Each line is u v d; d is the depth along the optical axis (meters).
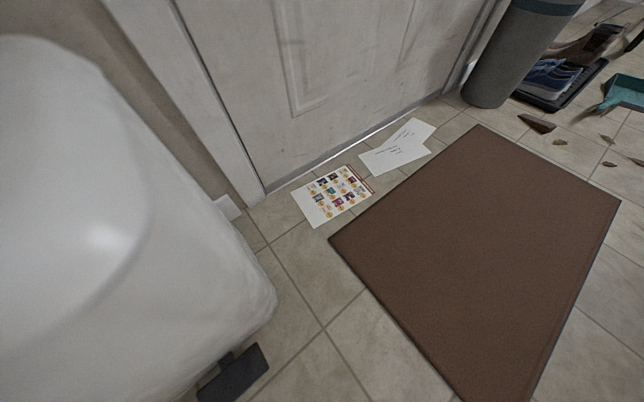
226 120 0.342
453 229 0.516
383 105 0.650
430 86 0.774
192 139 0.338
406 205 0.554
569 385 0.359
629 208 0.570
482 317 0.409
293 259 0.472
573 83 0.945
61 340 0.082
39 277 0.070
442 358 0.371
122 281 0.090
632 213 0.561
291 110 0.427
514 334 0.394
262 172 0.498
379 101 0.620
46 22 0.186
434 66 0.693
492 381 0.355
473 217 0.537
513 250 0.489
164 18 0.222
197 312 0.154
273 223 0.522
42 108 0.102
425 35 0.546
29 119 0.095
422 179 0.606
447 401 0.344
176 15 0.234
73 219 0.079
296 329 0.397
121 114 0.160
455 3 0.537
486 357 0.373
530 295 0.433
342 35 0.386
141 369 0.155
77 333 0.085
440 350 0.378
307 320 0.405
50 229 0.073
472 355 0.374
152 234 0.103
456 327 0.398
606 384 0.360
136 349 0.128
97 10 0.199
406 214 0.538
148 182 0.124
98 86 0.154
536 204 0.564
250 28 0.288
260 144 0.437
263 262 0.467
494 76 0.732
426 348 0.379
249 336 0.371
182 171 0.257
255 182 0.488
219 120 0.334
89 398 0.132
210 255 0.161
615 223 0.543
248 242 0.493
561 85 0.808
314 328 0.398
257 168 0.478
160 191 0.134
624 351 0.387
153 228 0.104
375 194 0.580
